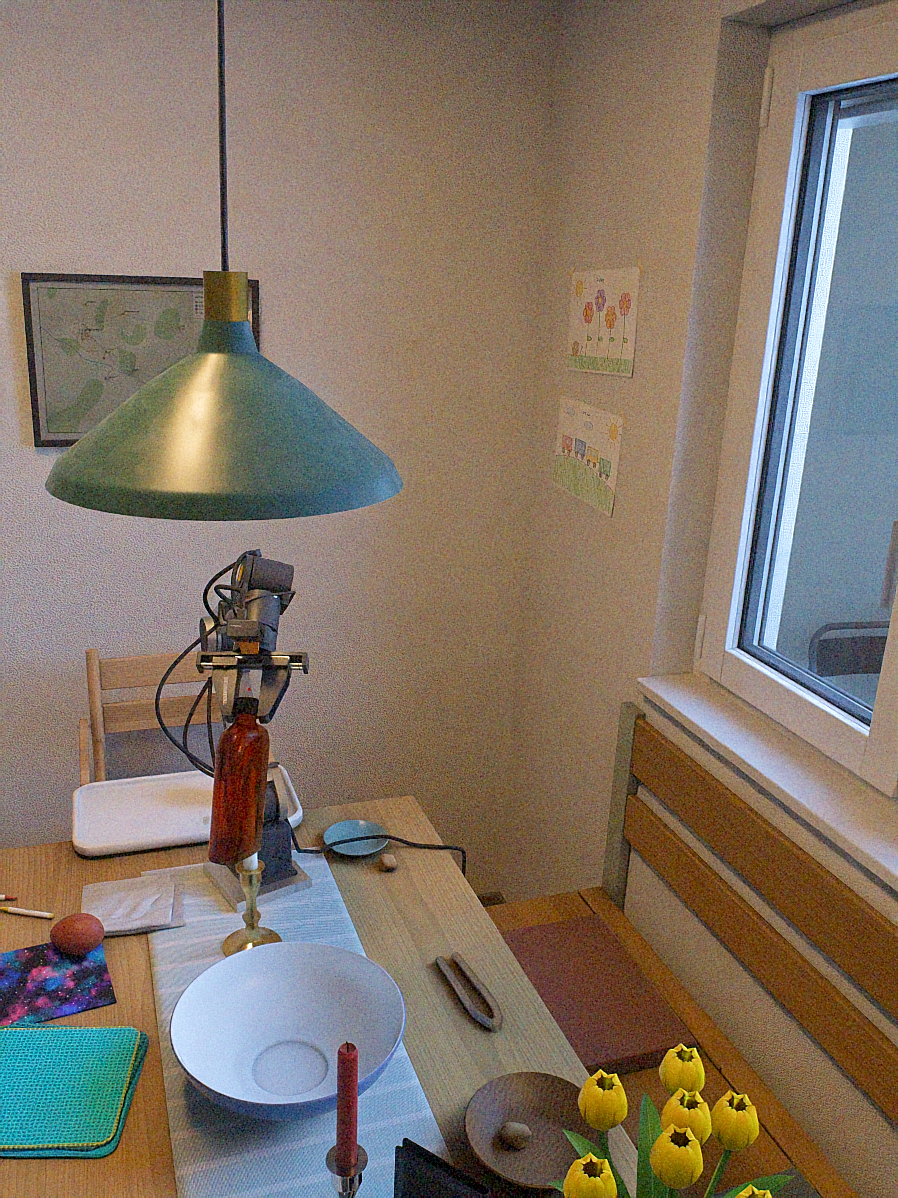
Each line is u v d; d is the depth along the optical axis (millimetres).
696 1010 1835
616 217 2008
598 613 2196
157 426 895
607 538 2135
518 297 2353
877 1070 1419
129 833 1765
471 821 2772
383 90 2114
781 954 1615
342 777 2595
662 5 1800
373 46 2080
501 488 2491
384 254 2221
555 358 2312
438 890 1669
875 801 1554
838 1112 1545
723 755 1730
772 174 1671
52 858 1706
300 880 1646
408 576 2481
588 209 2115
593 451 2165
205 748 2444
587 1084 771
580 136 2126
